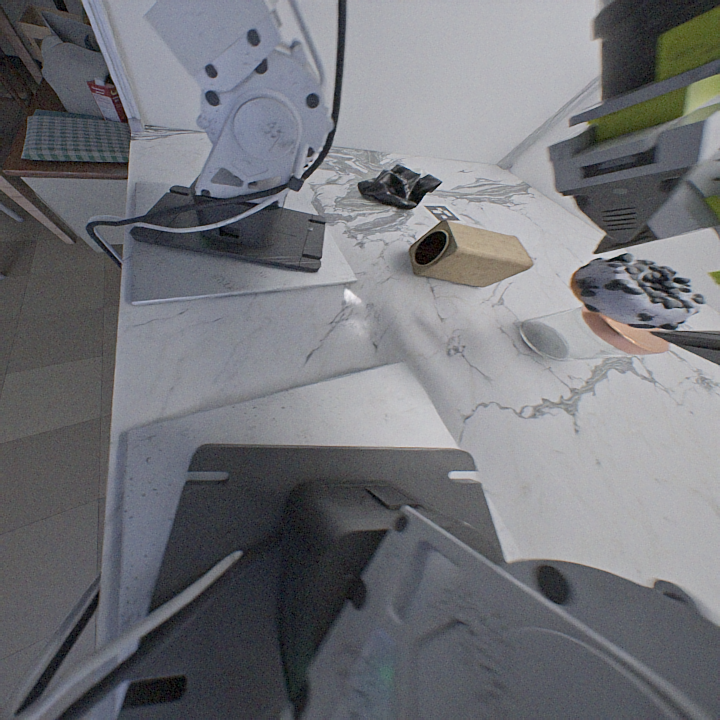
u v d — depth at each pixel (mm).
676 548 189
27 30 851
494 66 450
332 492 136
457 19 372
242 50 116
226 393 188
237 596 117
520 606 58
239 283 243
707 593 176
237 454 151
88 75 799
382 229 376
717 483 232
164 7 102
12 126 1455
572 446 223
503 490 188
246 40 113
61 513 582
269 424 173
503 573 65
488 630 58
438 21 369
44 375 741
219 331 217
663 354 336
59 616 498
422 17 360
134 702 97
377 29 362
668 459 236
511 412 231
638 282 176
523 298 345
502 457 203
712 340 153
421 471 167
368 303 276
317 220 321
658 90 95
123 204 847
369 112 481
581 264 448
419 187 426
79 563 544
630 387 284
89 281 958
